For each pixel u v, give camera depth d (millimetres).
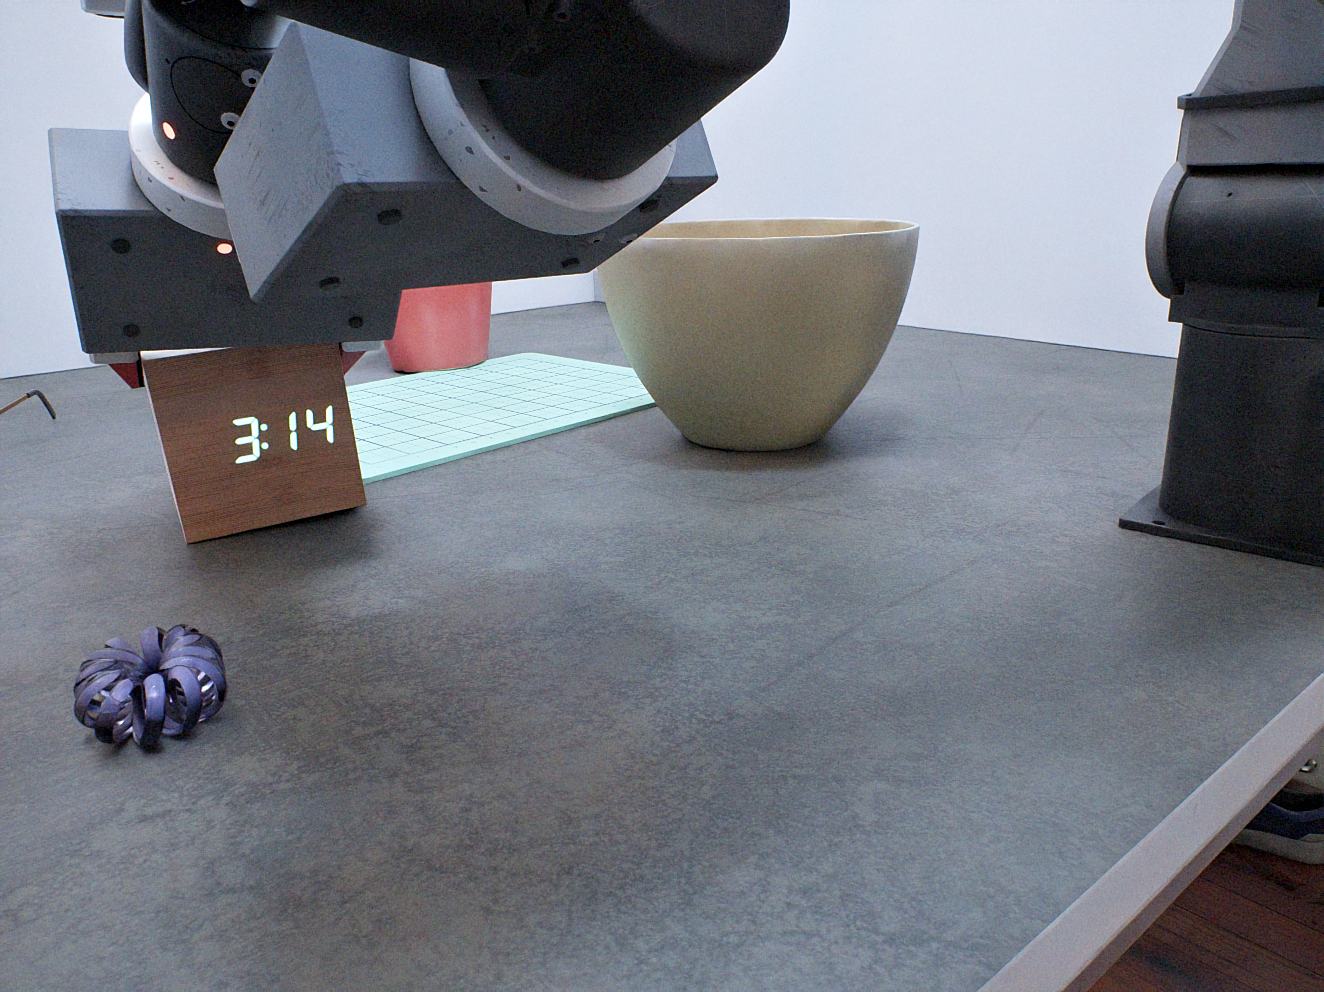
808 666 327
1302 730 314
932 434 594
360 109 236
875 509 471
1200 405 416
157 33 301
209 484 447
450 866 238
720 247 487
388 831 251
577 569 411
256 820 257
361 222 252
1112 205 799
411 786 269
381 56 242
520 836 248
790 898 225
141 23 322
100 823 258
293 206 251
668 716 300
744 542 435
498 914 222
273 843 248
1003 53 839
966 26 858
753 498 491
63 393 774
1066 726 289
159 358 424
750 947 211
